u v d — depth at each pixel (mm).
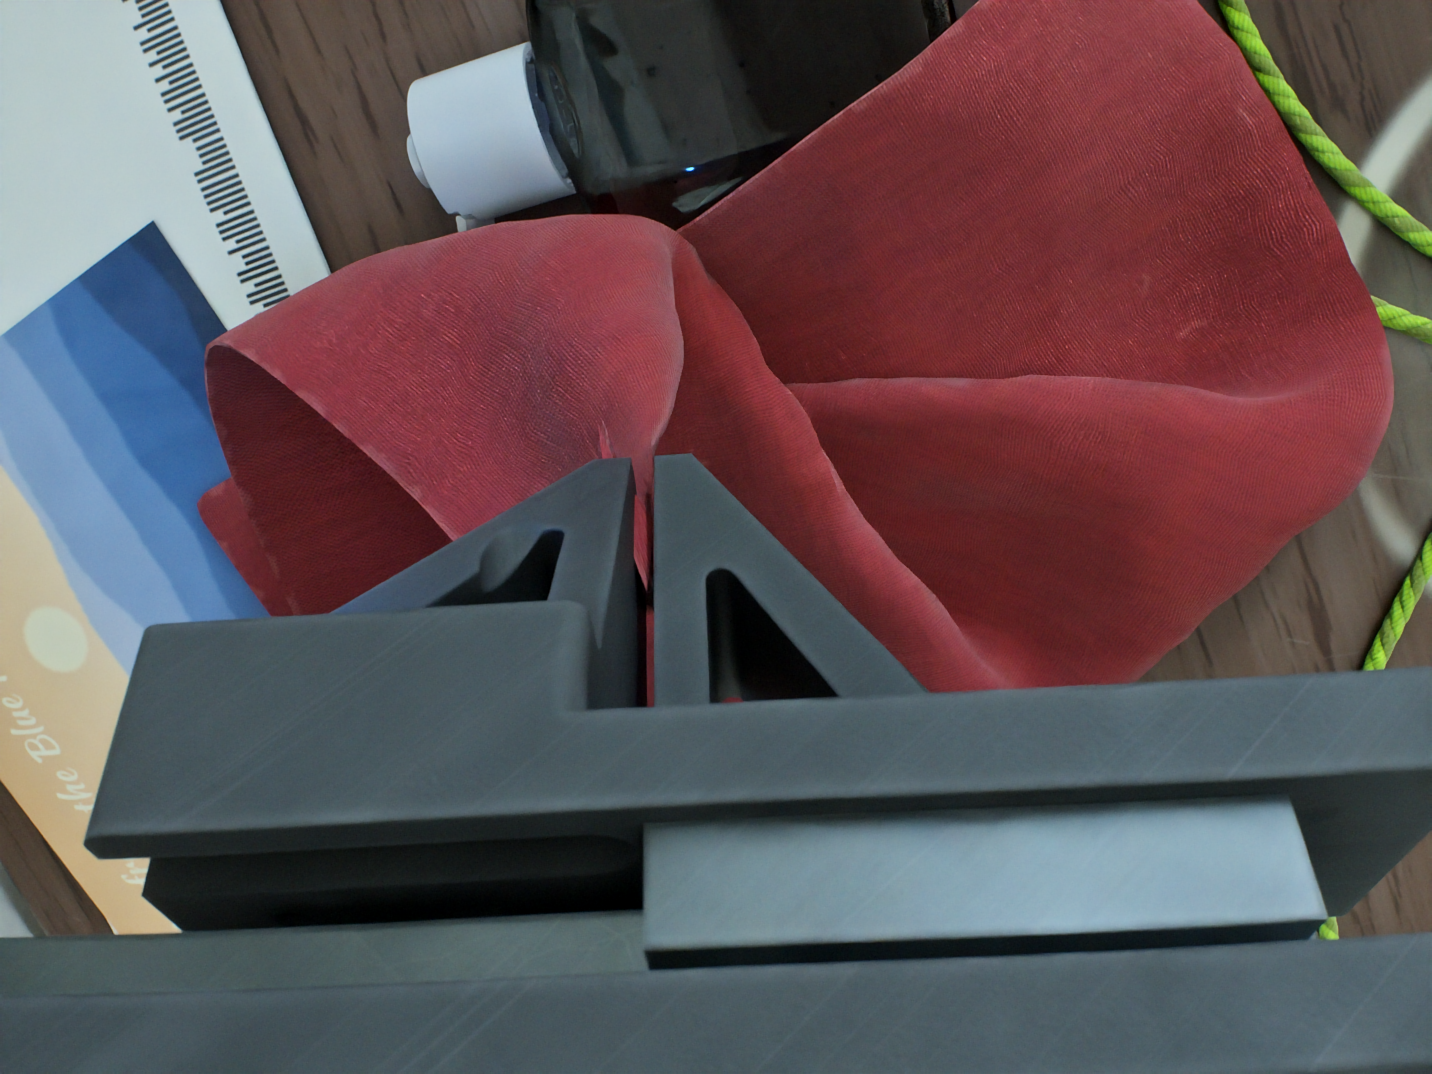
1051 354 191
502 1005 68
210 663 83
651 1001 68
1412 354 187
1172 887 72
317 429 207
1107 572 189
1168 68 169
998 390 182
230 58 199
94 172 208
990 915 71
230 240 208
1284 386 180
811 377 197
